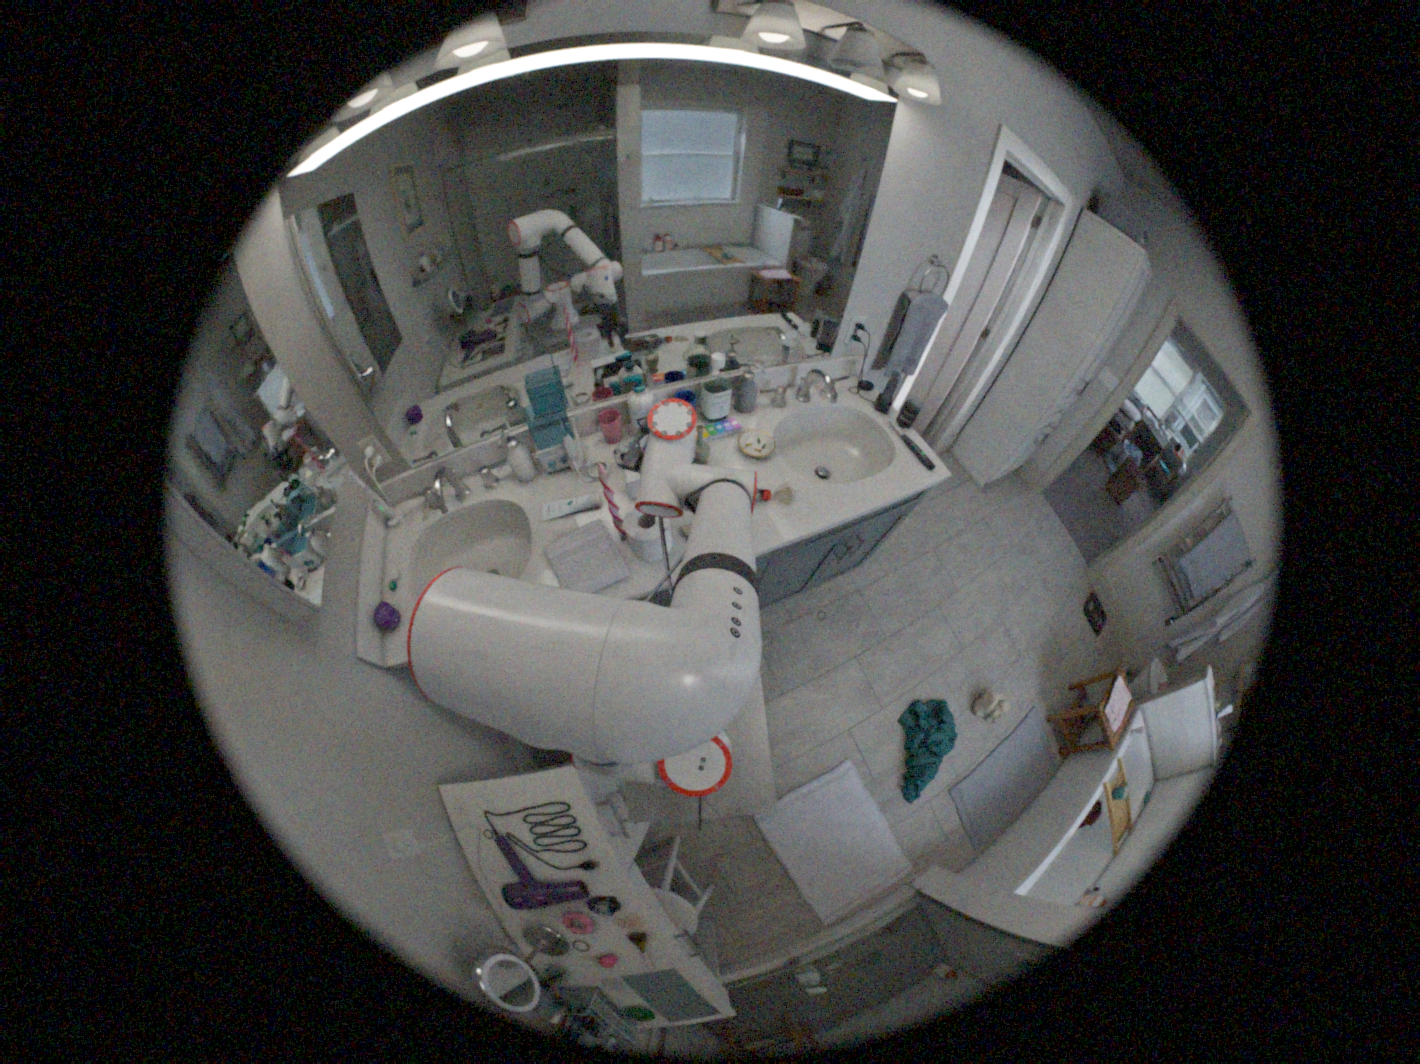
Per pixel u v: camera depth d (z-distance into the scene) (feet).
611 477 3.148
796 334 3.426
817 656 5.197
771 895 2.997
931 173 1.999
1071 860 1.813
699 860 3.343
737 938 2.475
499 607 0.618
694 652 0.645
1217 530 2.001
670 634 0.655
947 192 2.210
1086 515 7.372
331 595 1.603
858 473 4.109
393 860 0.767
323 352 1.332
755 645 0.781
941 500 7.086
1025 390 5.370
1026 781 3.657
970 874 2.560
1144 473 9.654
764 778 2.016
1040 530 6.878
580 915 1.330
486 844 1.597
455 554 3.107
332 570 1.694
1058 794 2.889
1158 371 7.652
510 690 0.535
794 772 4.189
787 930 2.561
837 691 4.896
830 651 5.247
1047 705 4.494
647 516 2.609
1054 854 1.691
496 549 3.251
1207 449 5.523
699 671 0.624
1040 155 1.512
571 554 2.636
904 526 6.634
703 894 2.746
